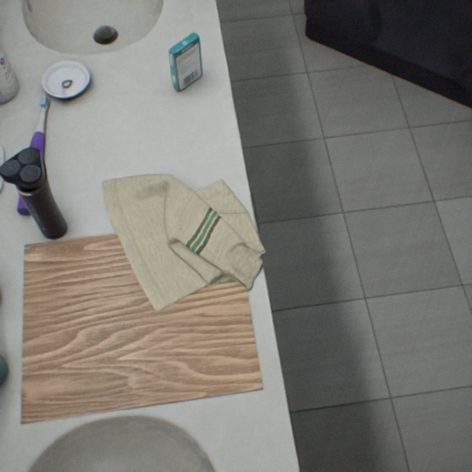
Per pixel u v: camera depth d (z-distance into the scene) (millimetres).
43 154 1129
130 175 1106
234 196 1081
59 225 1021
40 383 932
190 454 953
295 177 2125
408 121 2231
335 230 2028
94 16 1497
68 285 1006
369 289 1930
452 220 2040
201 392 923
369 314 1894
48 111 1175
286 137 2204
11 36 1266
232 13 2492
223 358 946
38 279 1011
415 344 1846
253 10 2498
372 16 2193
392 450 1707
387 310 1897
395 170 2134
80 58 1236
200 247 1010
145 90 1196
